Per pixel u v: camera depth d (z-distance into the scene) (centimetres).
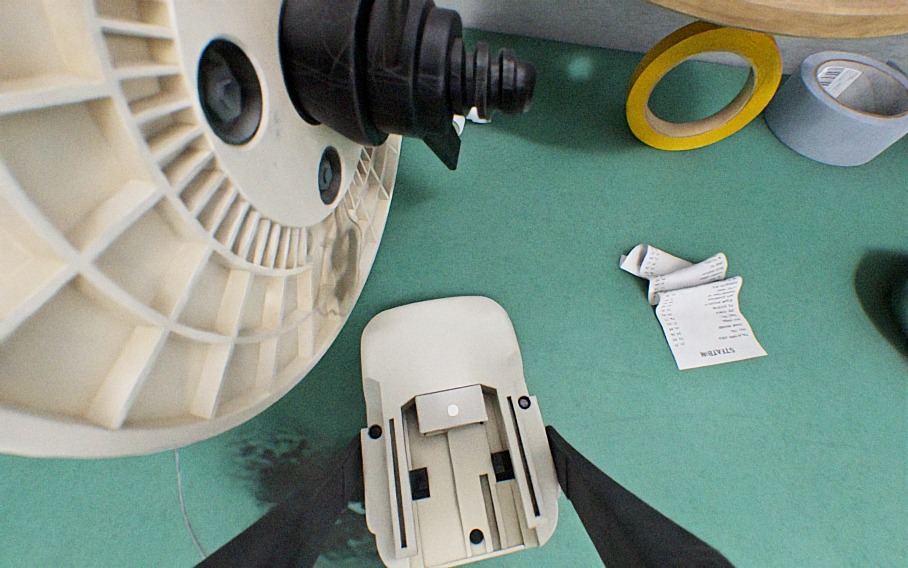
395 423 16.1
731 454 23.5
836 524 22.0
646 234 31.2
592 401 24.7
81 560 19.9
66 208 6.5
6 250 5.8
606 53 42.6
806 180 34.7
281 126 11.3
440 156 16.7
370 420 17.4
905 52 38.7
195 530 20.7
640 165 34.8
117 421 7.7
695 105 39.0
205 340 9.8
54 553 20.0
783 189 34.0
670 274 27.4
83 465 22.0
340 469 15.1
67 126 6.3
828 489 22.8
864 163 36.0
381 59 10.4
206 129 8.5
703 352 26.5
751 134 37.3
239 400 12.4
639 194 33.1
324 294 17.2
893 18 15.5
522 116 37.3
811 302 28.8
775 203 33.2
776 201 33.3
